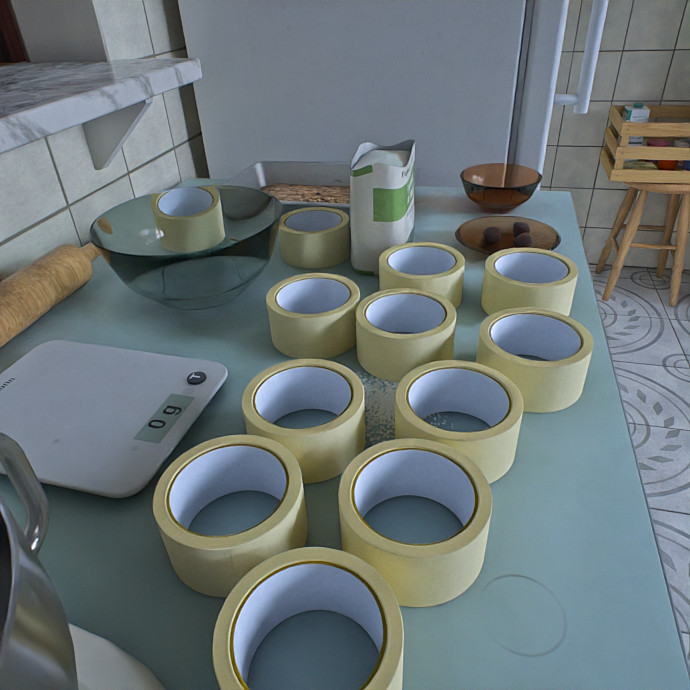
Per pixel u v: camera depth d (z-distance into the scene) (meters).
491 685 0.302
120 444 0.447
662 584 0.346
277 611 0.328
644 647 0.315
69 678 0.173
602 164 2.001
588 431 0.461
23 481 0.250
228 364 0.563
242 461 0.405
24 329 0.629
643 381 1.699
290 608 0.333
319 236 0.710
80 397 0.500
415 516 0.397
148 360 0.544
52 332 0.631
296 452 0.407
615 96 1.996
